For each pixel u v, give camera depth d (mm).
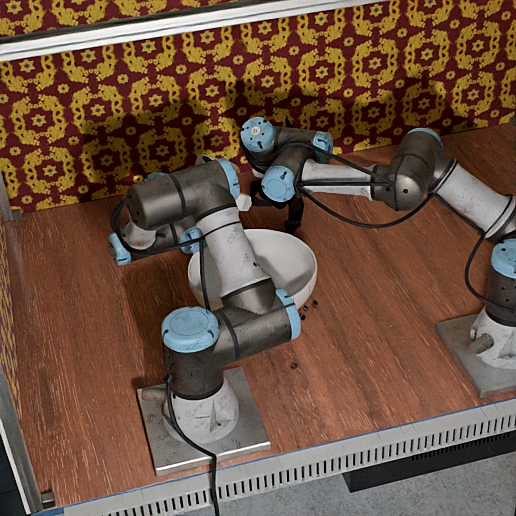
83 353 1721
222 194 1498
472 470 2108
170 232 1688
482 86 2231
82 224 2063
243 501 2075
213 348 1427
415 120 2238
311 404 1585
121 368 1683
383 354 1674
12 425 1319
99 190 2126
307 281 1749
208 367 1439
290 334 1485
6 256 1956
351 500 2060
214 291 1778
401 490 2074
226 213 1493
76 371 1684
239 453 1494
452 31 2122
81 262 1949
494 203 1611
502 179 2113
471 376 1592
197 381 1446
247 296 1464
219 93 2061
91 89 1978
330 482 2103
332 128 2191
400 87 2173
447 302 1779
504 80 2237
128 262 1682
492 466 2114
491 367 1606
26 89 1941
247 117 2115
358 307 1782
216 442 1504
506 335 1575
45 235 2037
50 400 1628
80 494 1458
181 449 1497
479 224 1634
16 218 2091
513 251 1529
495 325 1581
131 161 2104
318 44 2054
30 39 1003
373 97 2170
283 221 2028
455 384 1603
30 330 1782
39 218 2092
